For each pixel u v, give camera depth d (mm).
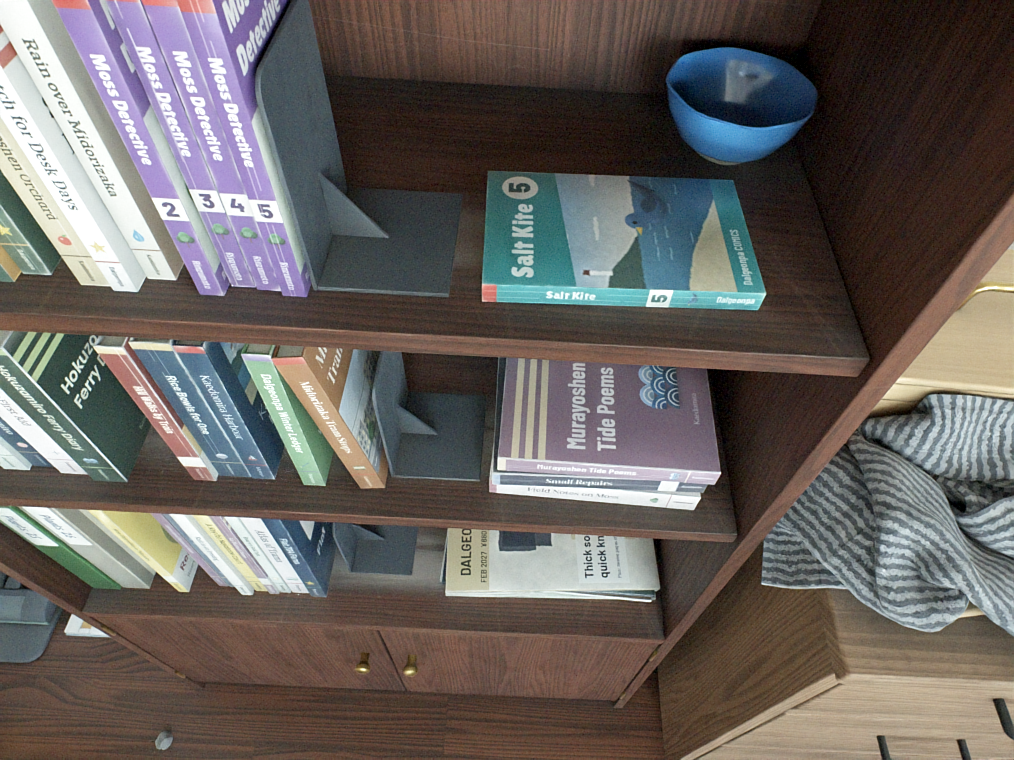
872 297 404
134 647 995
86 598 866
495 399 689
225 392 510
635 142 520
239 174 338
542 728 1213
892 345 380
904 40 384
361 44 537
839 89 461
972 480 548
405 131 515
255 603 873
